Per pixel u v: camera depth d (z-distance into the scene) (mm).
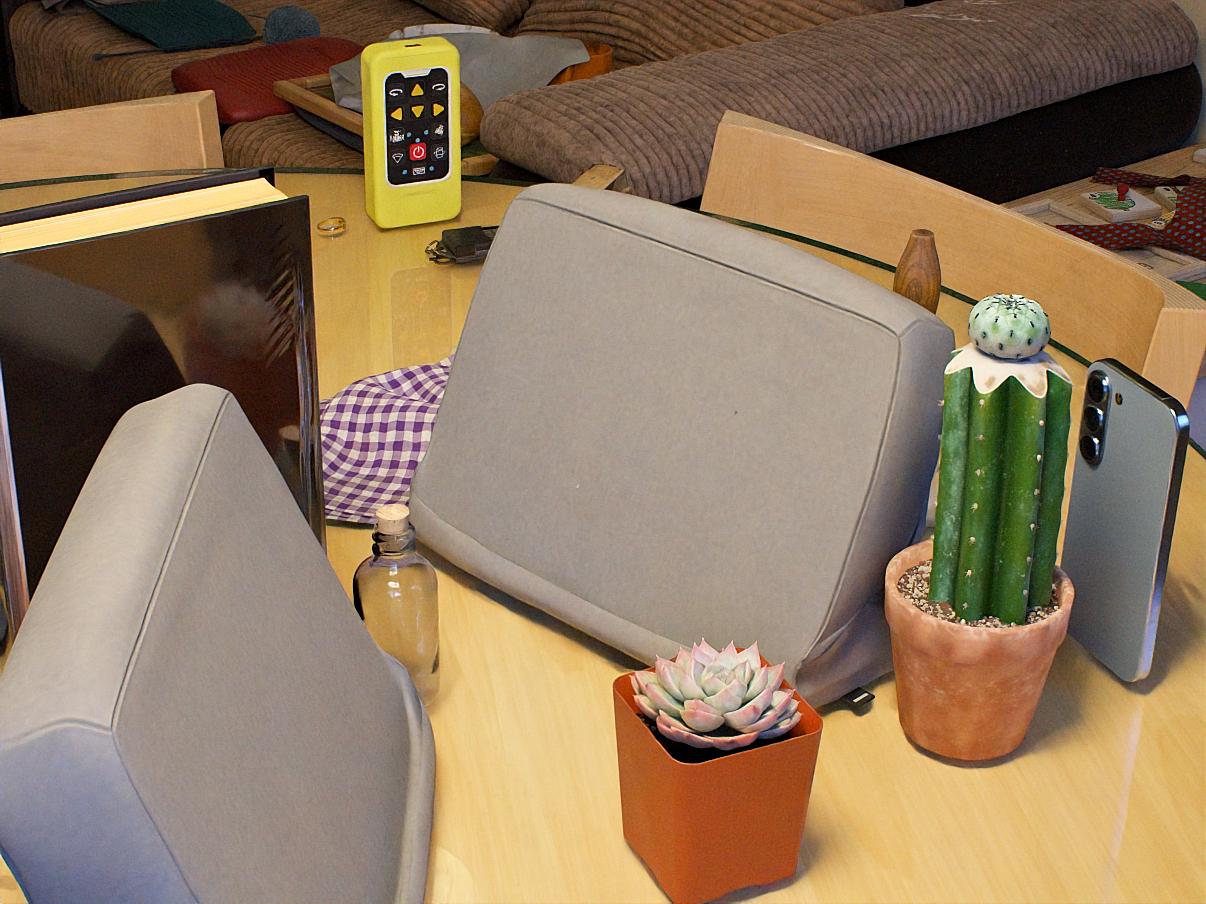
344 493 1174
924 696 954
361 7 3219
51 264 867
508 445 1086
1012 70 2347
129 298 892
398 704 945
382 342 1381
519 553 1076
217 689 753
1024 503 910
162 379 917
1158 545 980
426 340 1385
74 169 1705
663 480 1023
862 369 958
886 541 972
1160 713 1014
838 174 1642
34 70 3136
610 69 2542
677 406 1021
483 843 914
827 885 893
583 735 988
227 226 905
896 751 981
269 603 835
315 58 2845
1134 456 985
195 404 847
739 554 993
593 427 1052
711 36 2646
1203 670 1049
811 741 850
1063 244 1517
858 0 2600
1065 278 1515
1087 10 2477
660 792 852
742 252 1004
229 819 723
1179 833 930
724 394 1004
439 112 1519
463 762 967
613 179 1372
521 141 2113
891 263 1636
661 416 1026
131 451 805
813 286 977
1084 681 1038
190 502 790
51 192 1617
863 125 2211
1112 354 1458
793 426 979
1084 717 1010
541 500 1070
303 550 897
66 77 3063
